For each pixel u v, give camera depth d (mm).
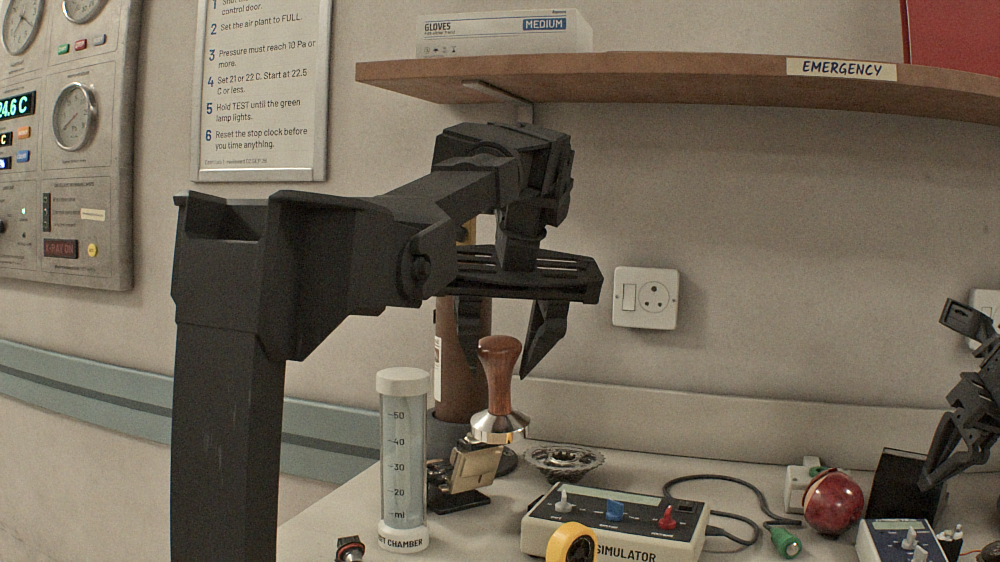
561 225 1176
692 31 1078
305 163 1312
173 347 1470
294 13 1293
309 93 1297
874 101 885
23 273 1570
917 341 1007
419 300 328
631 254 1144
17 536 1806
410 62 928
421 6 1218
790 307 1070
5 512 1814
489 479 905
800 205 1051
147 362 1501
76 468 1636
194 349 273
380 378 786
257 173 1343
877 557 671
